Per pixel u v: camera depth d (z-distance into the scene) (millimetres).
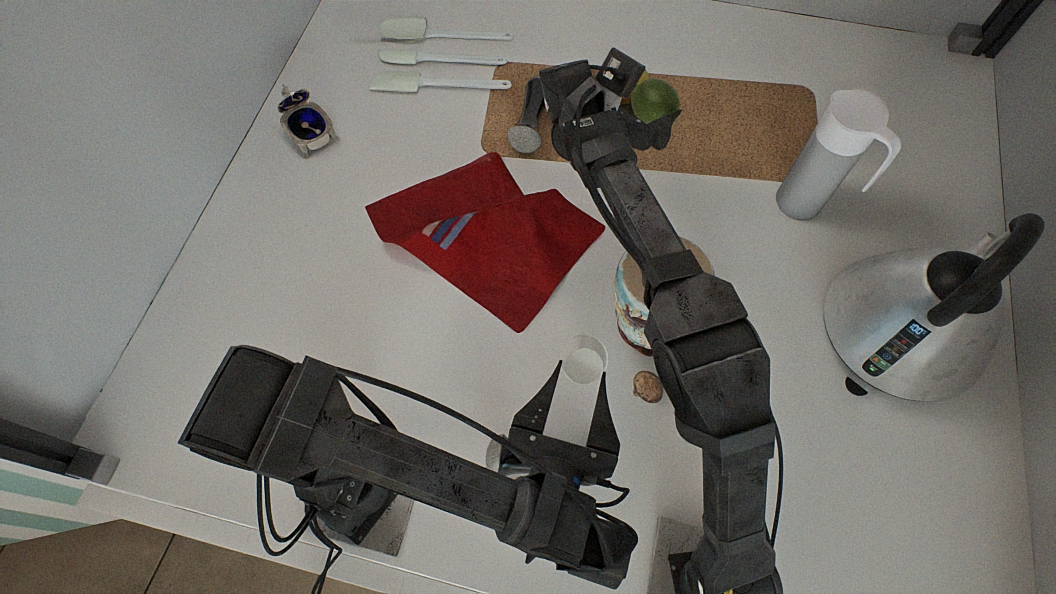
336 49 1227
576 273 1012
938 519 848
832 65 1198
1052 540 804
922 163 1098
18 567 1629
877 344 864
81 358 885
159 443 900
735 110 1150
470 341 963
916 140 1120
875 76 1185
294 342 965
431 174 1098
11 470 1144
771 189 1078
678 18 1255
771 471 876
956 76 1182
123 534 1660
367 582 823
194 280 1012
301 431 469
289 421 467
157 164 943
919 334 822
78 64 779
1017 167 1048
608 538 578
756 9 1264
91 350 899
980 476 871
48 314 816
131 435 905
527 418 695
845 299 910
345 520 776
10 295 759
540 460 655
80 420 909
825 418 907
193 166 1021
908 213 1055
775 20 1250
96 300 888
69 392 878
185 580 1611
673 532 835
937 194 1070
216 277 1014
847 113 868
